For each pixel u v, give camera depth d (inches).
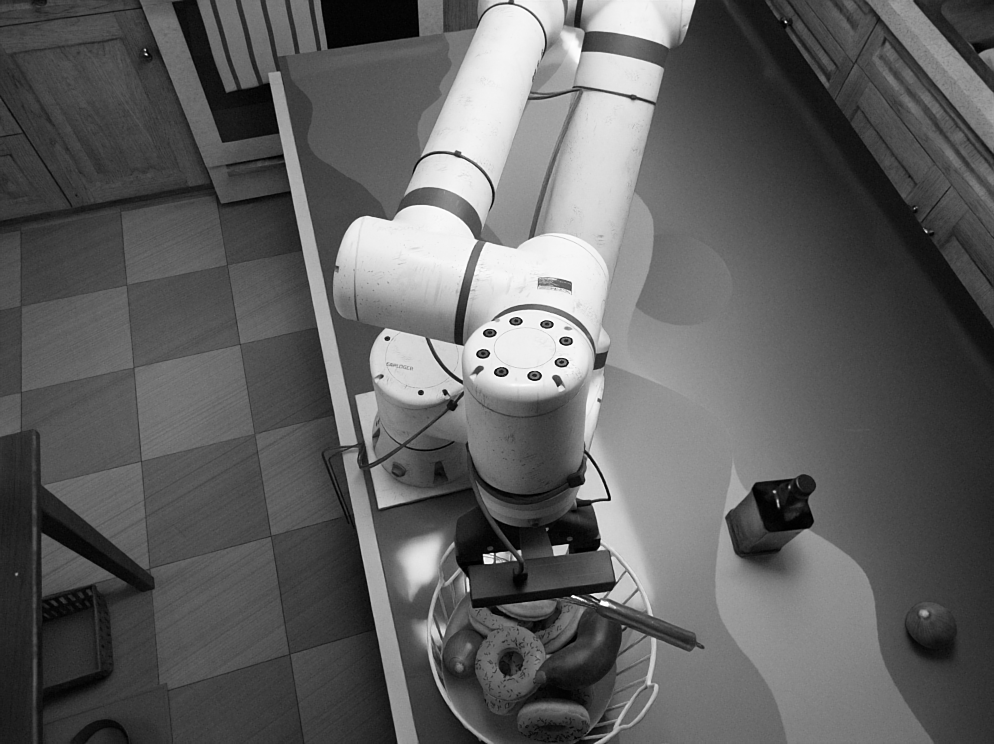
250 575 77.08
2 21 73.29
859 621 49.83
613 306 61.36
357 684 72.46
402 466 51.25
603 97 39.99
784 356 59.66
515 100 33.34
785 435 56.27
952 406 58.06
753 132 71.80
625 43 39.14
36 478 50.76
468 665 44.59
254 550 78.34
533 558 25.90
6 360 88.02
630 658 48.10
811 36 82.11
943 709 47.41
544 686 45.13
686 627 49.18
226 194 97.06
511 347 23.22
